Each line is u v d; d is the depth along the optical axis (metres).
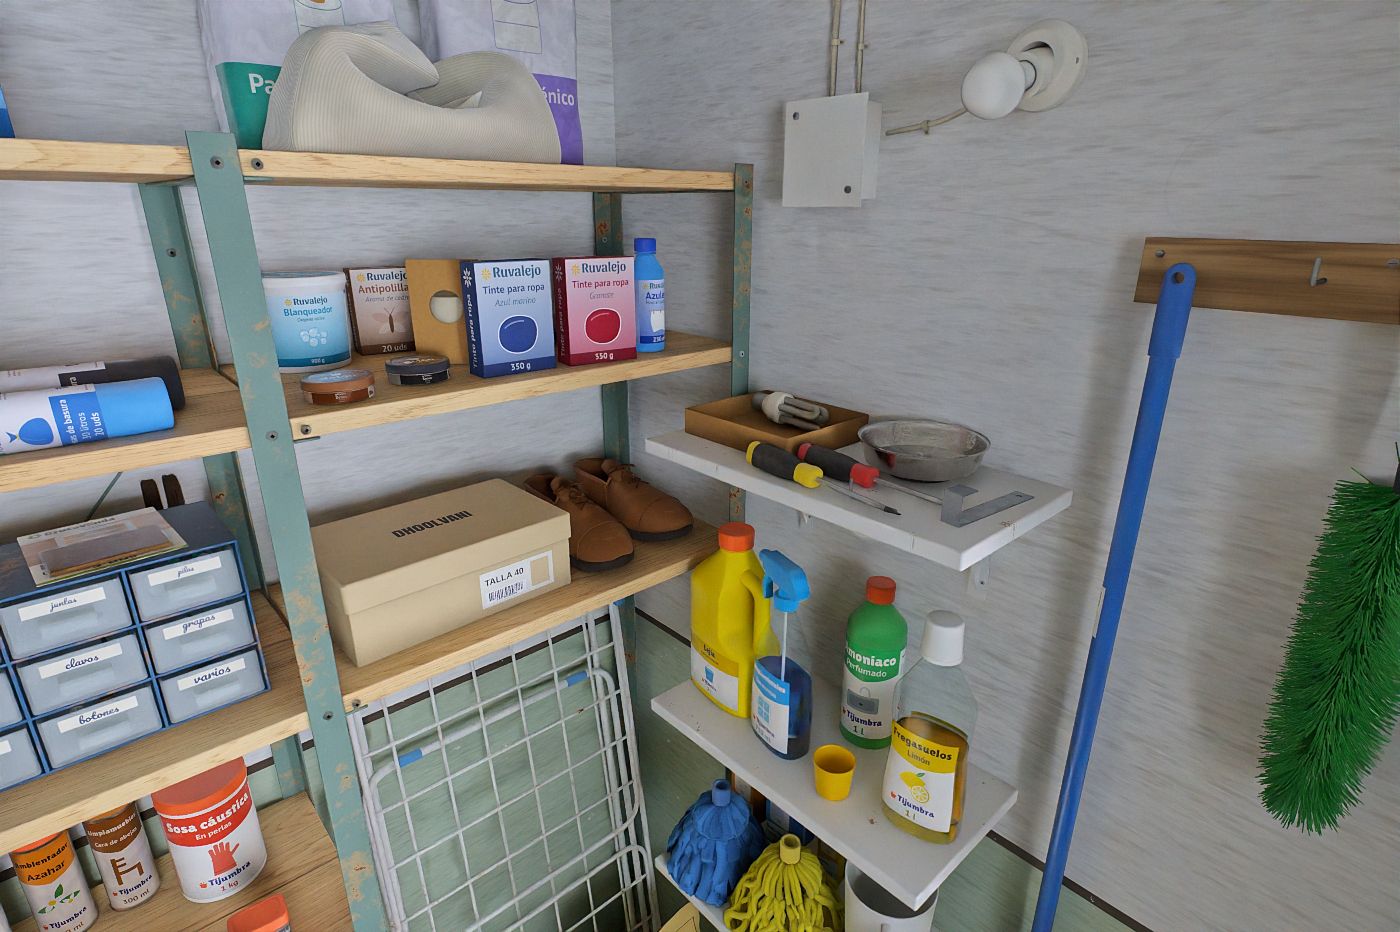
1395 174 0.592
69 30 0.810
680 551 1.192
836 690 1.182
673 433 1.039
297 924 0.970
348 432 1.119
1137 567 0.807
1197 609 0.772
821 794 0.965
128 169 0.599
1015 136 0.801
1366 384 0.633
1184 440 0.746
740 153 1.094
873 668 1.004
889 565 1.060
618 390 1.416
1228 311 0.695
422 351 0.971
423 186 0.963
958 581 0.981
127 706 0.750
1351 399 0.643
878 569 1.077
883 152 0.921
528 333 0.923
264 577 1.042
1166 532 0.777
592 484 1.291
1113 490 0.808
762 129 1.054
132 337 0.914
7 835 0.655
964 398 0.915
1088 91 0.739
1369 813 0.700
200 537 0.788
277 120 0.715
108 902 0.999
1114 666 0.851
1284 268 0.639
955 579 0.983
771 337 1.131
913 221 0.912
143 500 0.965
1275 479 0.696
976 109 0.700
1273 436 0.690
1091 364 0.796
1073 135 0.758
